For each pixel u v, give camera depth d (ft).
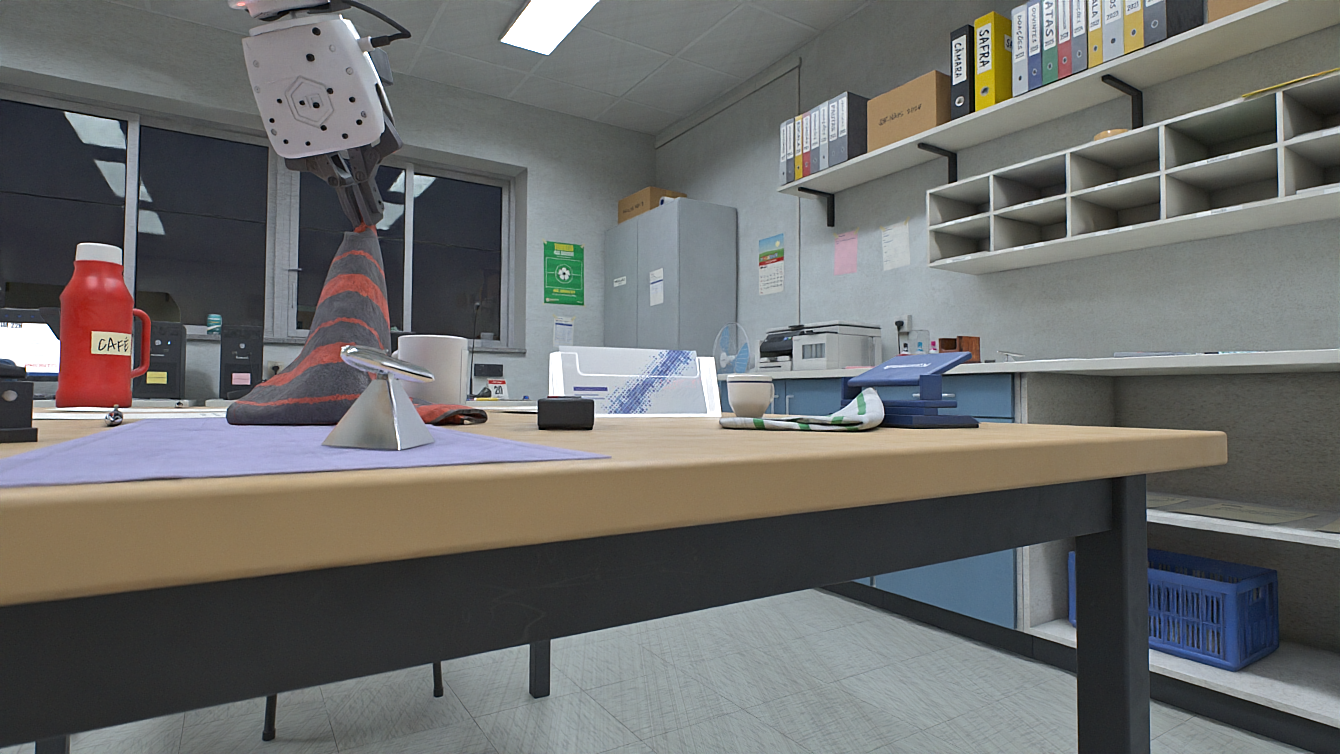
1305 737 4.955
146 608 0.791
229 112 11.784
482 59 12.633
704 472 0.979
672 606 1.172
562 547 1.067
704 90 13.838
